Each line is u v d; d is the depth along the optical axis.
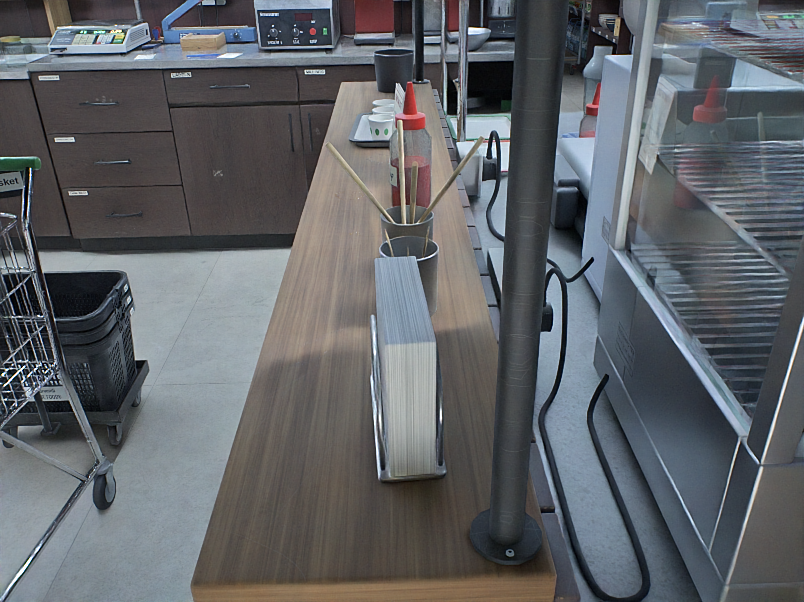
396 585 0.474
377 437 0.597
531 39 0.331
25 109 3.074
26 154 3.169
